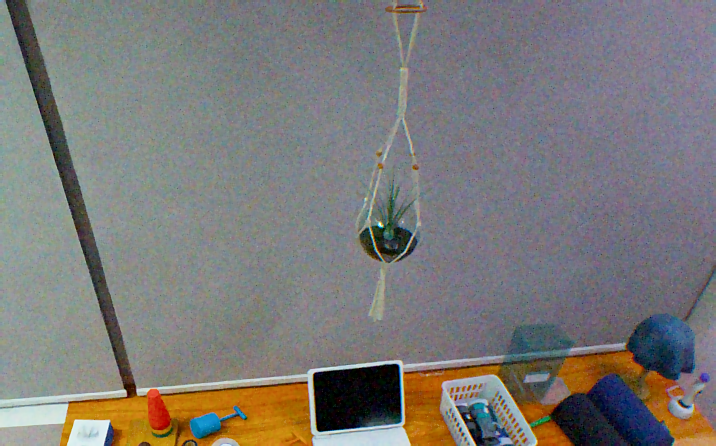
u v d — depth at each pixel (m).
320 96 0.882
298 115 0.917
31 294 1.339
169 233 1.159
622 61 0.677
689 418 0.971
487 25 0.713
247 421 1.421
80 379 1.563
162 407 1.367
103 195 1.106
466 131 0.869
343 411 1.272
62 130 1.064
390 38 0.776
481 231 1.024
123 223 1.153
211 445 1.393
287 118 0.926
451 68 0.788
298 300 1.251
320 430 1.293
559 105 0.779
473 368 1.330
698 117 0.692
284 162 0.995
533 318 1.171
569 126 0.802
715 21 0.552
